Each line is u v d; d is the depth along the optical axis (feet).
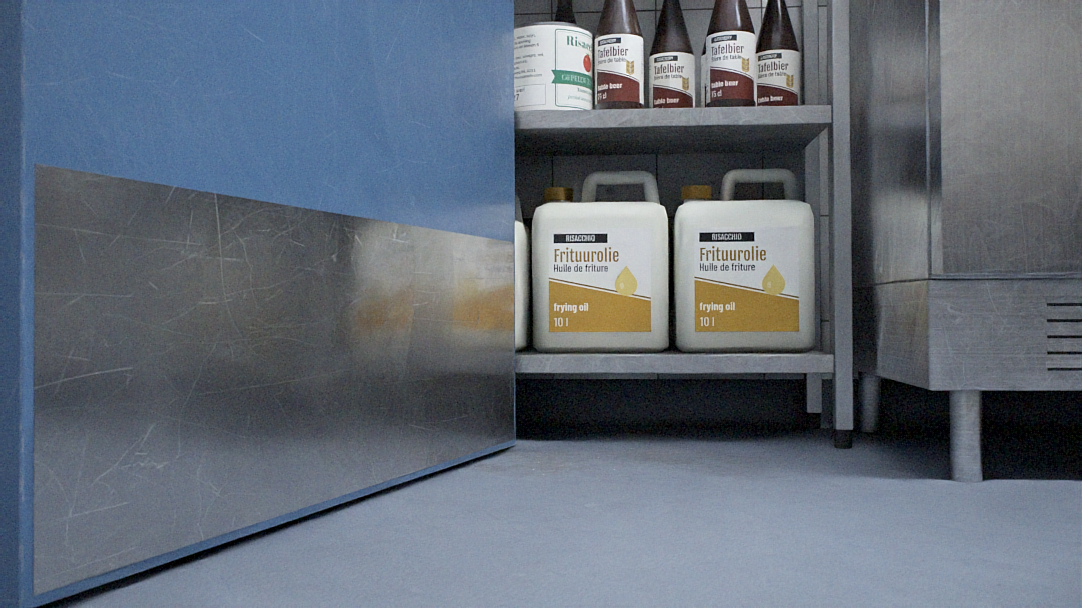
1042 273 4.004
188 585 2.719
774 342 5.532
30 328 2.393
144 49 2.757
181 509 2.872
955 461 4.300
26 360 2.382
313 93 3.531
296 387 3.411
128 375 2.684
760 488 4.155
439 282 4.443
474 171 4.818
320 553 3.072
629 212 5.614
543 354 5.495
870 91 5.184
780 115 5.370
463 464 4.837
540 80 5.559
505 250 5.162
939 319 4.188
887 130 4.844
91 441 2.562
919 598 2.568
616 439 5.746
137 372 2.715
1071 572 2.814
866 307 5.300
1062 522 3.471
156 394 2.782
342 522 3.522
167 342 2.825
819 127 5.471
